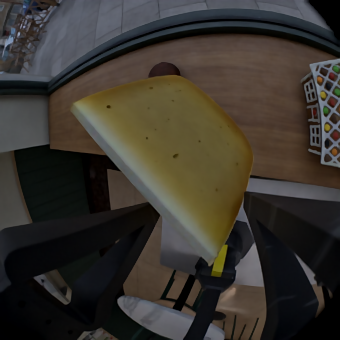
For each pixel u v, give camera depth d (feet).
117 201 4.486
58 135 2.190
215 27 0.595
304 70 0.341
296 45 0.292
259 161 0.753
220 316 2.860
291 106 0.515
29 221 3.150
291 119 0.540
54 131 2.267
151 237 4.013
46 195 3.626
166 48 0.922
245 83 0.684
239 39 0.579
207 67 0.804
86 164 4.863
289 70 0.433
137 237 0.197
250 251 1.030
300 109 0.471
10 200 2.668
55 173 3.851
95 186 4.998
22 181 2.953
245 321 2.186
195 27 0.669
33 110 2.068
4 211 2.490
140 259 4.600
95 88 1.467
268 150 0.699
